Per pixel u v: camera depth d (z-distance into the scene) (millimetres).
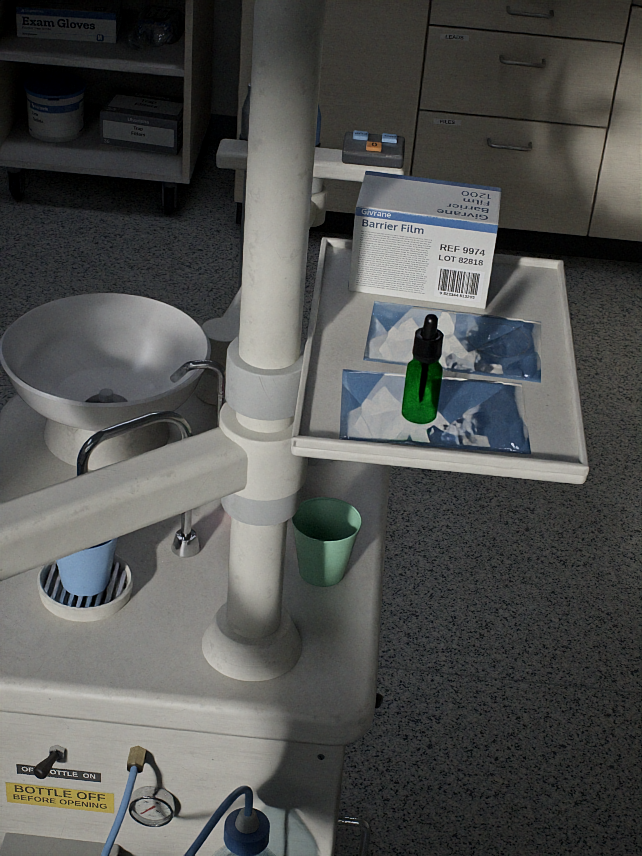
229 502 1328
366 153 2029
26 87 3702
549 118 3435
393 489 2904
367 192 1324
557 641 2585
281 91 1102
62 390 1707
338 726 1398
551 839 2231
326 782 1464
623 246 3708
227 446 1275
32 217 3702
